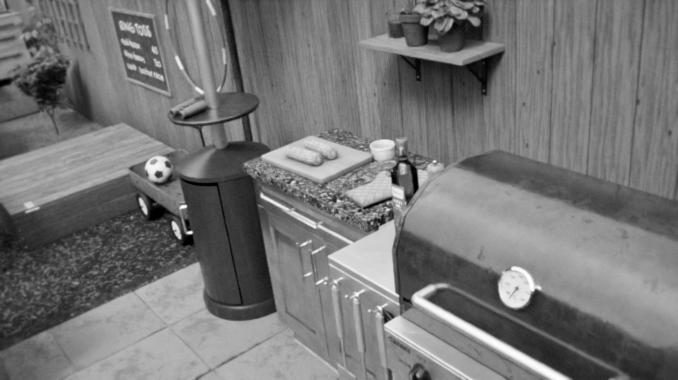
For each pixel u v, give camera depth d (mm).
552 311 1212
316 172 2273
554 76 2018
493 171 1505
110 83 5403
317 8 2839
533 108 2124
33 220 3943
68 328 3191
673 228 1200
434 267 1430
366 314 2224
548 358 1246
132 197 4310
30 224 3938
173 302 3301
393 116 2695
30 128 6275
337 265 1778
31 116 6649
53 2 5873
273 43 3218
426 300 1406
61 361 2962
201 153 2956
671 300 1078
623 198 1337
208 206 2864
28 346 3092
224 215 3047
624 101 1863
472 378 1385
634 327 1096
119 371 2856
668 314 1067
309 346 2824
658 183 1870
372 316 2186
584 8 1858
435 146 2559
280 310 2767
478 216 1390
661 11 1690
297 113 3273
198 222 2940
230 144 2974
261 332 3003
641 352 1085
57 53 6359
